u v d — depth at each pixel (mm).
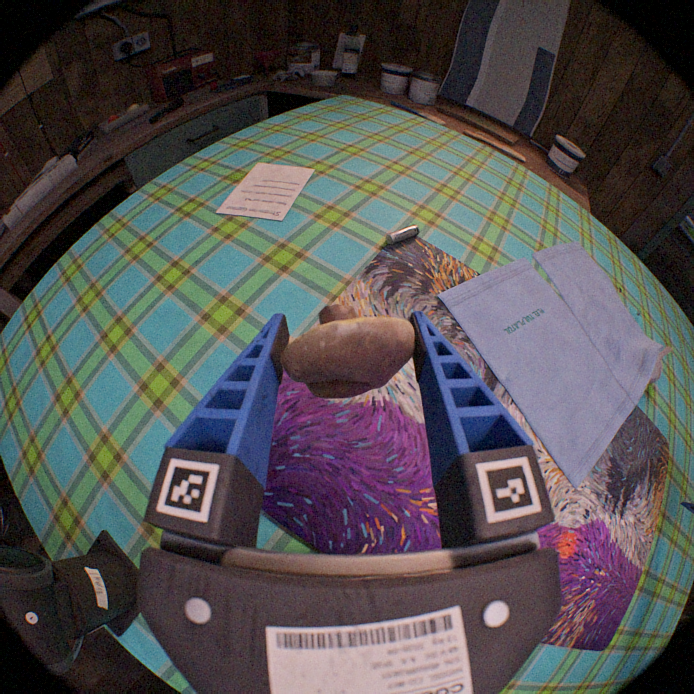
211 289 293
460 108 797
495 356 281
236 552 55
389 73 693
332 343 92
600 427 256
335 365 97
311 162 418
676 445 256
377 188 396
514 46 487
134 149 469
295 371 103
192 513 53
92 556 138
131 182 547
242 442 70
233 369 91
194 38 524
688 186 400
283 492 214
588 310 339
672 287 1532
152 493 56
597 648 124
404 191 400
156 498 55
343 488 220
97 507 182
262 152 429
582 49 344
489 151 541
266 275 306
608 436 252
